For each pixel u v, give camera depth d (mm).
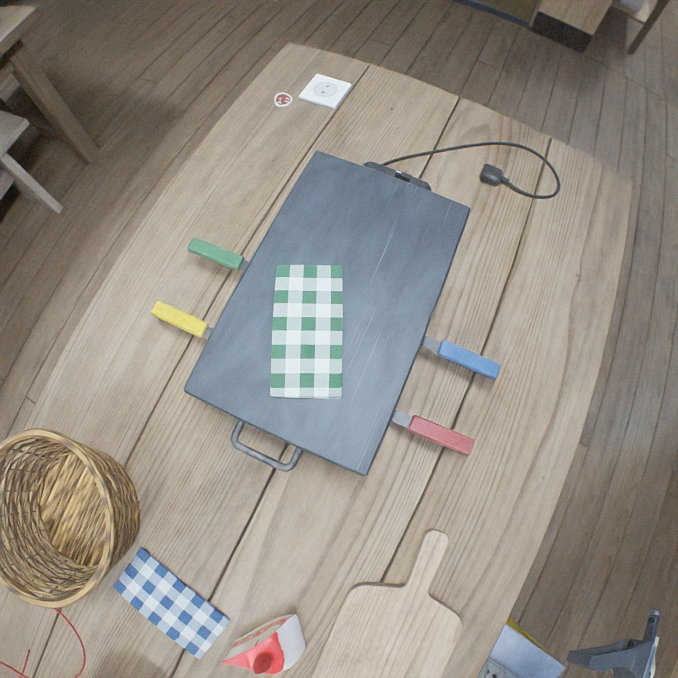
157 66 1791
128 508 505
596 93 1771
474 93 1727
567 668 1090
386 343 508
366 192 567
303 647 494
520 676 708
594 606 1147
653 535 1209
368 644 491
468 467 575
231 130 737
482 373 552
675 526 1211
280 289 519
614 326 1420
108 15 1962
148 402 599
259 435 587
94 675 478
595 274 659
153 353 619
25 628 493
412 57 1792
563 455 578
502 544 544
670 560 1176
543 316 637
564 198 701
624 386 1357
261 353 505
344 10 1906
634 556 1189
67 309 1432
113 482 482
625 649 263
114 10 1976
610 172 724
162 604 511
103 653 490
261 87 770
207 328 570
